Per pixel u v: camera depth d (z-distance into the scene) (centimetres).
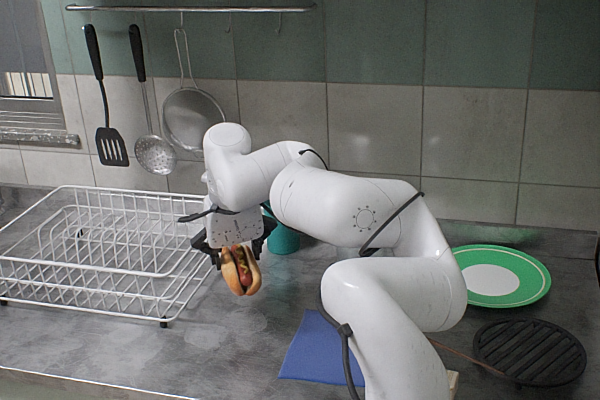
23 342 125.8
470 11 129.5
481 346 115.6
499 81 133.5
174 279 138.2
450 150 142.3
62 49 157.4
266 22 141.3
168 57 150.9
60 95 163.0
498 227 143.7
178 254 151.9
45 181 175.6
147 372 116.5
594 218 140.1
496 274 137.2
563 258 142.4
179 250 153.4
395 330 66.3
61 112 167.9
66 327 129.3
